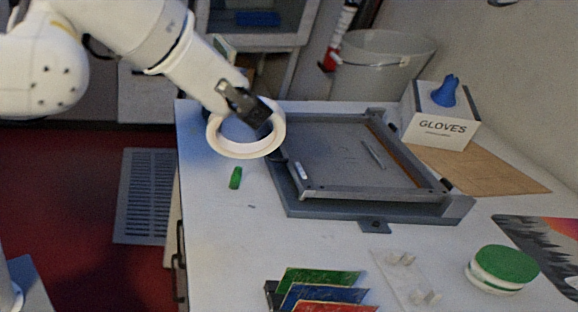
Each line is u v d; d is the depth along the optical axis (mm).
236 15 2297
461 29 1078
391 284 616
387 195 712
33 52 324
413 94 958
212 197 810
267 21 2145
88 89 2350
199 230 737
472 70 1034
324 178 782
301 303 516
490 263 583
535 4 875
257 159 910
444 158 873
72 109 2452
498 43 962
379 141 876
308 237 709
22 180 2208
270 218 753
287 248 691
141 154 2351
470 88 1037
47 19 356
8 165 2335
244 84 422
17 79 334
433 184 723
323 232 717
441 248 674
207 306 606
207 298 617
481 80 1004
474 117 853
